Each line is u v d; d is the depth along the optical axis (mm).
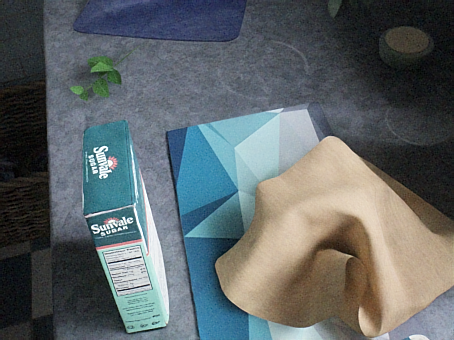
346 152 588
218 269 568
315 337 514
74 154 719
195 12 909
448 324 511
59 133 750
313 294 509
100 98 792
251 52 827
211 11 908
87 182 456
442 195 611
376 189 553
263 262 533
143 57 848
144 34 886
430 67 759
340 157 581
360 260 531
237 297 535
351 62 785
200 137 711
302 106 730
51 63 864
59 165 709
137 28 900
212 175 665
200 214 626
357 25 843
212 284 564
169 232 618
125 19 916
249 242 553
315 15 874
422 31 778
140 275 487
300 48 820
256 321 531
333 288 476
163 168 685
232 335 524
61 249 618
